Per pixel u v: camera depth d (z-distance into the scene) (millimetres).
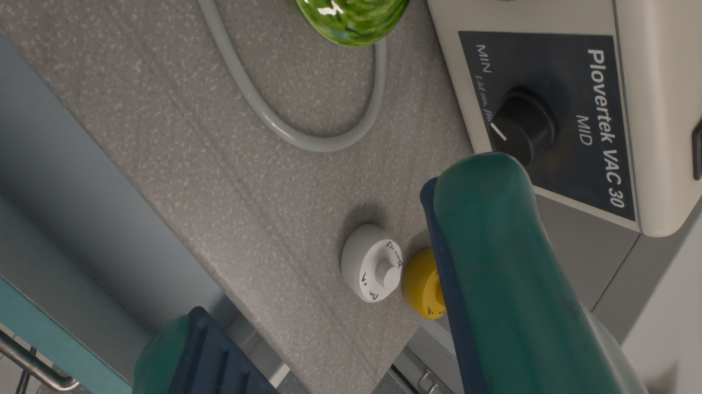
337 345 371
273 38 286
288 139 307
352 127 332
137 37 246
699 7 222
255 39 280
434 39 355
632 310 445
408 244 389
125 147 254
